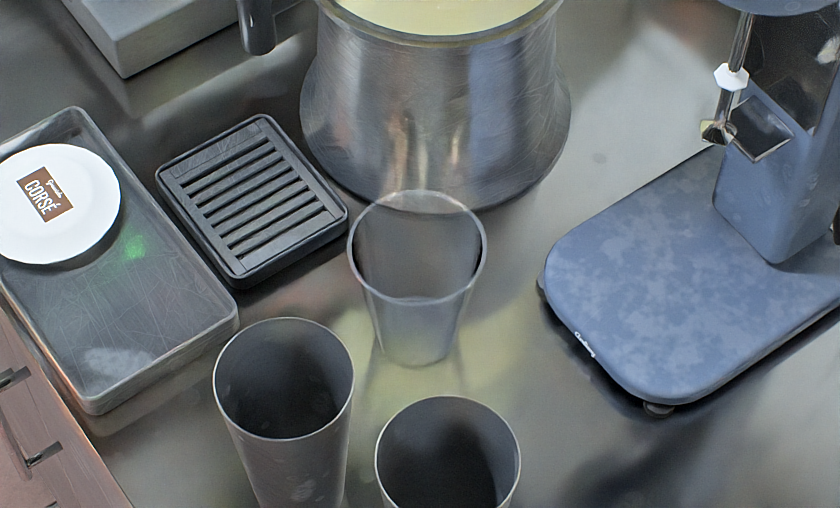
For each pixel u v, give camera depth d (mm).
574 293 1178
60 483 1712
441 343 1189
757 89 1078
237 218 1225
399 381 1171
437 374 1174
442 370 1176
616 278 1186
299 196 1257
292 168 1253
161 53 1327
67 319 1193
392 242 1238
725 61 1342
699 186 1233
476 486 1047
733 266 1193
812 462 1137
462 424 995
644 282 1184
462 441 1011
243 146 1263
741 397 1165
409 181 1237
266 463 994
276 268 1212
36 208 1220
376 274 1222
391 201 1248
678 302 1175
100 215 1227
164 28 1306
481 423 984
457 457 1029
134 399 1161
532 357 1183
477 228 1246
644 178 1274
